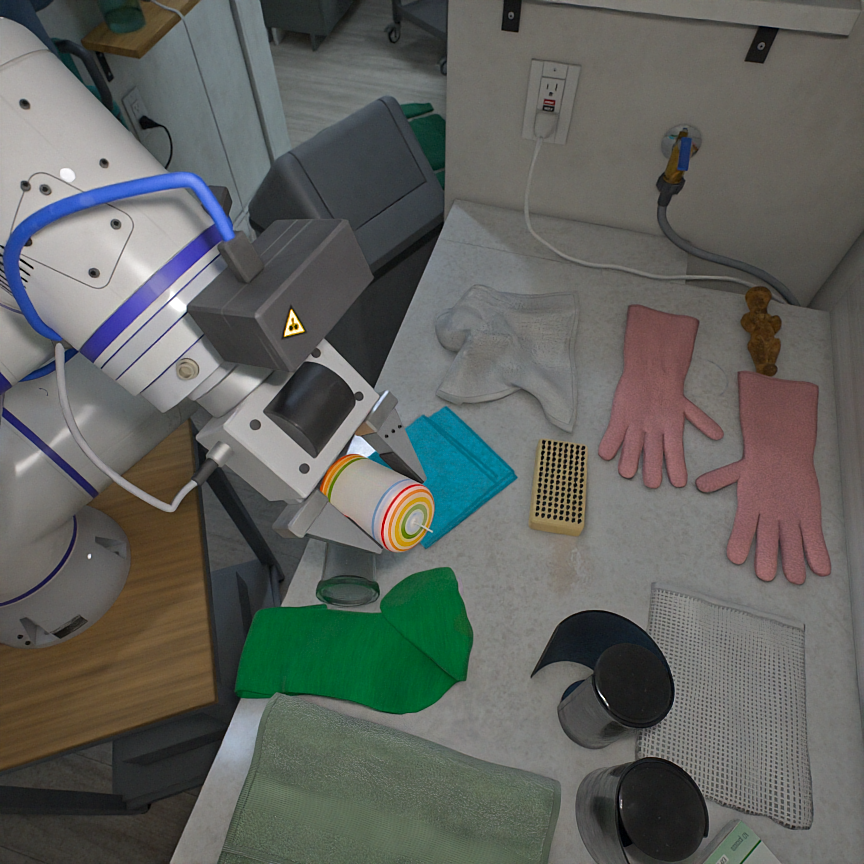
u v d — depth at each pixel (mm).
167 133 1713
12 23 272
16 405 673
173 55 1779
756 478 775
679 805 452
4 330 359
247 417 327
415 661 653
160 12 1542
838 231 947
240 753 620
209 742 1287
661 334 903
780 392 845
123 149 287
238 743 625
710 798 598
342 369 367
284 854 562
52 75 274
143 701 771
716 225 993
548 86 884
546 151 972
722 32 780
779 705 633
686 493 774
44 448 669
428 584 670
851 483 756
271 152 2398
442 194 1449
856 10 610
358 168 1325
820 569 710
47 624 777
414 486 391
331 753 588
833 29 626
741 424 821
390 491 387
